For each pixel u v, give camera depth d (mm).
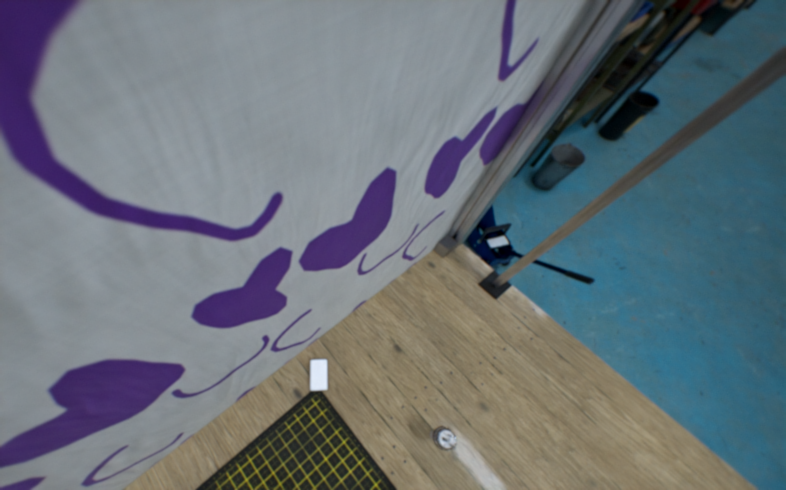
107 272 146
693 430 1294
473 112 274
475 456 478
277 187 179
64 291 138
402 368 541
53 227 114
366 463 476
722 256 1658
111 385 224
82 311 154
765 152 1988
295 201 201
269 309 311
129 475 437
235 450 491
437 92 213
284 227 215
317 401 518
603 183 1911
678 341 1462
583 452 476
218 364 334
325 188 212
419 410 510
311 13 117
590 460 471
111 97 96
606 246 1707
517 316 578
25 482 251
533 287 1609
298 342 494
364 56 148
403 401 517
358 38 139
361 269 415
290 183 184
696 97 2250
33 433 206
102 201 119
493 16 190
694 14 1550
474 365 540
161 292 182
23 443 207
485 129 324
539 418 499
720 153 1995
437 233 556
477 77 233
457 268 627
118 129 104
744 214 1776
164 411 335
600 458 472
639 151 2024
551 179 1804
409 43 161
